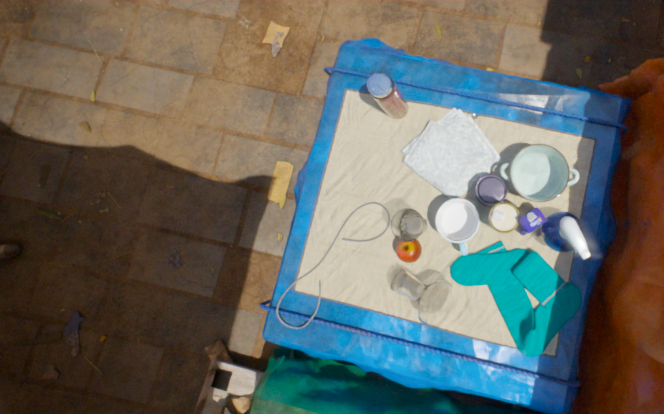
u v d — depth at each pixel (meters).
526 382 0.889
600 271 0.980
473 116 0.956
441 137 0.932
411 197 0.949
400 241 0.891
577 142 0.943
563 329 0.897
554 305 0.895
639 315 0.761
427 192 0.948
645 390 0.721
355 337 0.920
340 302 0.930
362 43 1.044
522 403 0.886
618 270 0.916
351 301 0.929
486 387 0.892
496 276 0.902
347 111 0.983
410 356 0.909
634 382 0.752
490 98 0.956
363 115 0.979
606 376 0.911
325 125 0.983
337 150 0.973
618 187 1.053
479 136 0.944
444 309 0.916
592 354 1.001
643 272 0.814
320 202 0.960
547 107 0.958
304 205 0.962
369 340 0.918
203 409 1.617
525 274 0.885
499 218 0.784
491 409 1.088
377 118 0.976
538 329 0.888
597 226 0.919
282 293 0.941
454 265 0.918
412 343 0.903
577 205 0.926
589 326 1.077
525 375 0.891
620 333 0.844
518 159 0.910
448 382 0.898
